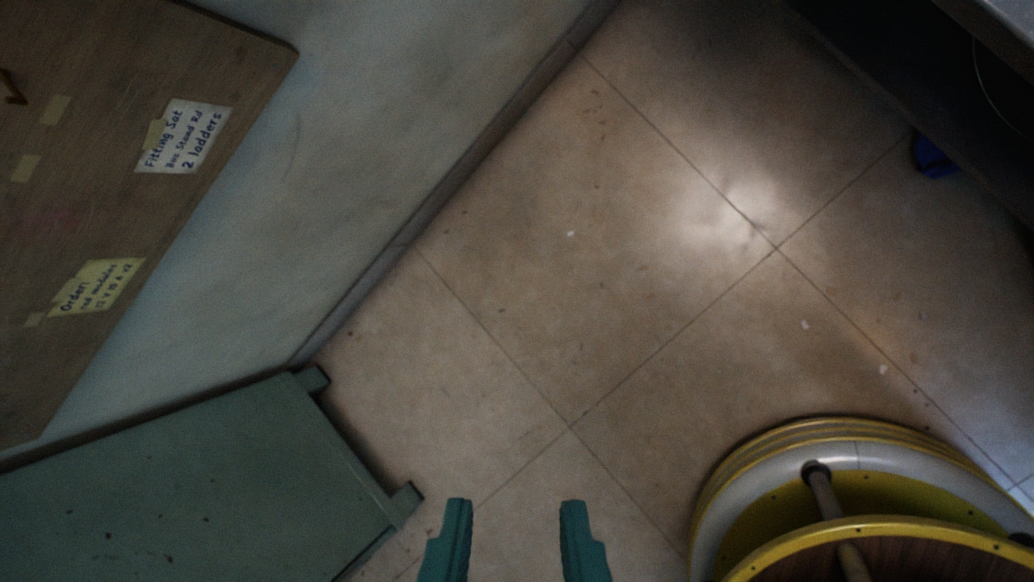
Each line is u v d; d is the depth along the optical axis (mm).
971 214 1022
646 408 1251
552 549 1357
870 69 741
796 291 1129
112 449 993
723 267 1171
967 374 1046
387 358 1465
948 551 696
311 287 1205
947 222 1035
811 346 1129
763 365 1162
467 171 1304
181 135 608
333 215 1030
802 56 1089
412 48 815
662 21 1168
